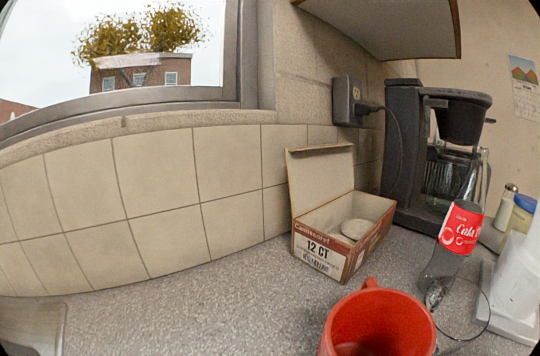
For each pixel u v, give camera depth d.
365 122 0.505
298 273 0.257
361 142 0.490
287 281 0.242
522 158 0.360
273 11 0.256
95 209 0.165
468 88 0.644
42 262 0.104
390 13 0.228
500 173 0.546
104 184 0.169
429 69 0.854
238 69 0.317
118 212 0.185
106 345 0.092
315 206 0.317
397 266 0.237
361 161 0.509
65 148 0.128
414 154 0.303
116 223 0.185
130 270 0.202
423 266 0.218
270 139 0.303
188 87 0.276
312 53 0.330
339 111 0.380
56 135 0.120
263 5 0.272
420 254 0.249
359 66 0.443
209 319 0.173
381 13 0.240
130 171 0.189
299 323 0.170
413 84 0.268
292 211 0.282
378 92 0.539
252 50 0.313
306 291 0.220
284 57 0.293
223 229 0.285
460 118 0.218
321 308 0.189
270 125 0.297
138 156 0.192
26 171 0.088
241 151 0.277
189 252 0.257
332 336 0.119
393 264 0.244
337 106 0.382
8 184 0.063
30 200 0.095
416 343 0.066
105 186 0.171
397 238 0.312
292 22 0.284
